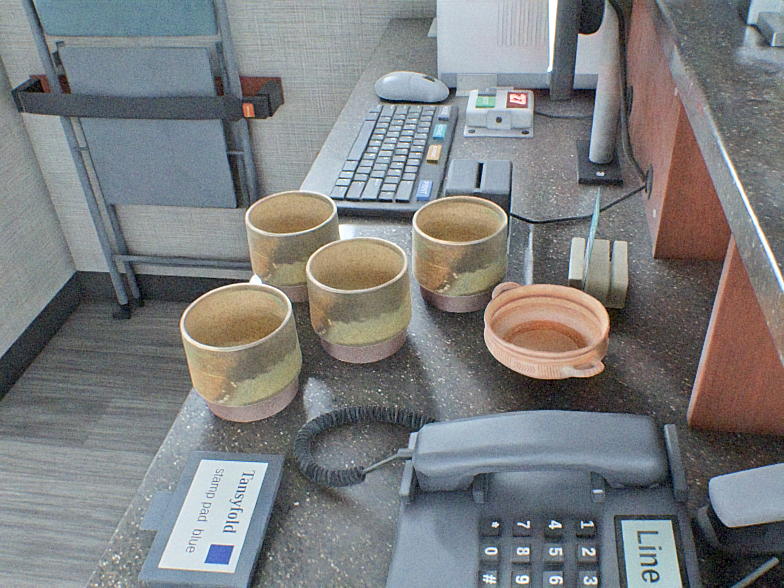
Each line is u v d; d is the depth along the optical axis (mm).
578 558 439
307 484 553
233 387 575
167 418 1664
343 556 502
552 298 662
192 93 1583
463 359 655
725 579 474
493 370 642
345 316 621
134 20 1508
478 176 817
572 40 647
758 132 487
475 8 1081
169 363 1816
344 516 528
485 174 799
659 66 800
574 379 628
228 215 1830
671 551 433
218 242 1883
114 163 1717
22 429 1660
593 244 738
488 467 476
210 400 591
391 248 666
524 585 433
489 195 773
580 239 746
